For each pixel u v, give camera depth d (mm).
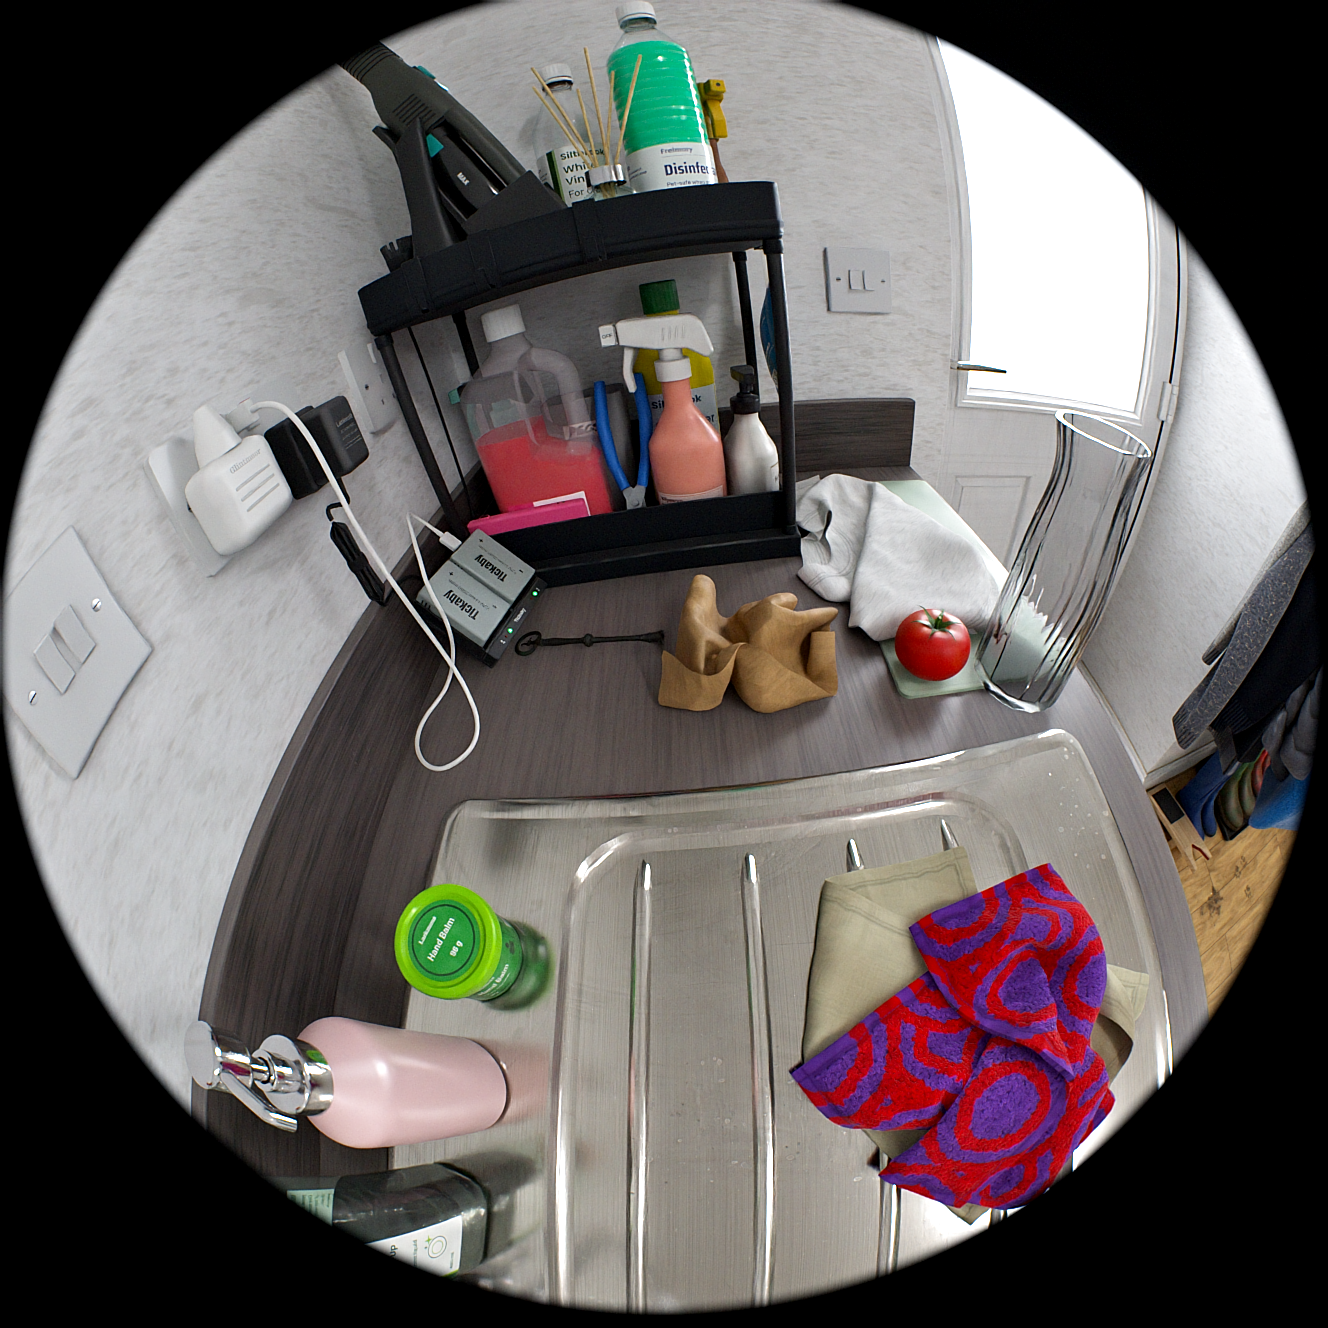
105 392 89
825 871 246
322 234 228
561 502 455
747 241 265
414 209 232
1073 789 226
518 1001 206
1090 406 632
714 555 460
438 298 279
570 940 236
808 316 466
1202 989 84
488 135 206
